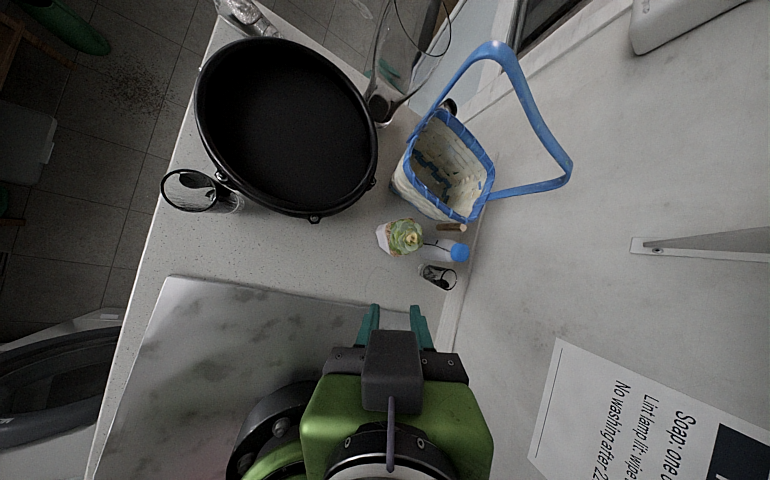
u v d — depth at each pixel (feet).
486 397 1.028
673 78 0.680
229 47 0.579
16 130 2.031
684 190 0.605
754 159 0.502
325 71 0.749
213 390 0.797
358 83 1.012
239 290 0.813
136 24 2.390
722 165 0.549
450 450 0.223
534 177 1.093
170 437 0.741
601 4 1.005
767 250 0.437
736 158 0.529
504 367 0.985
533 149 1.140
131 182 2.507
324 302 0.990
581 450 0.664
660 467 0.516
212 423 0.804
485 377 1.062
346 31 3.624
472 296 1.283
